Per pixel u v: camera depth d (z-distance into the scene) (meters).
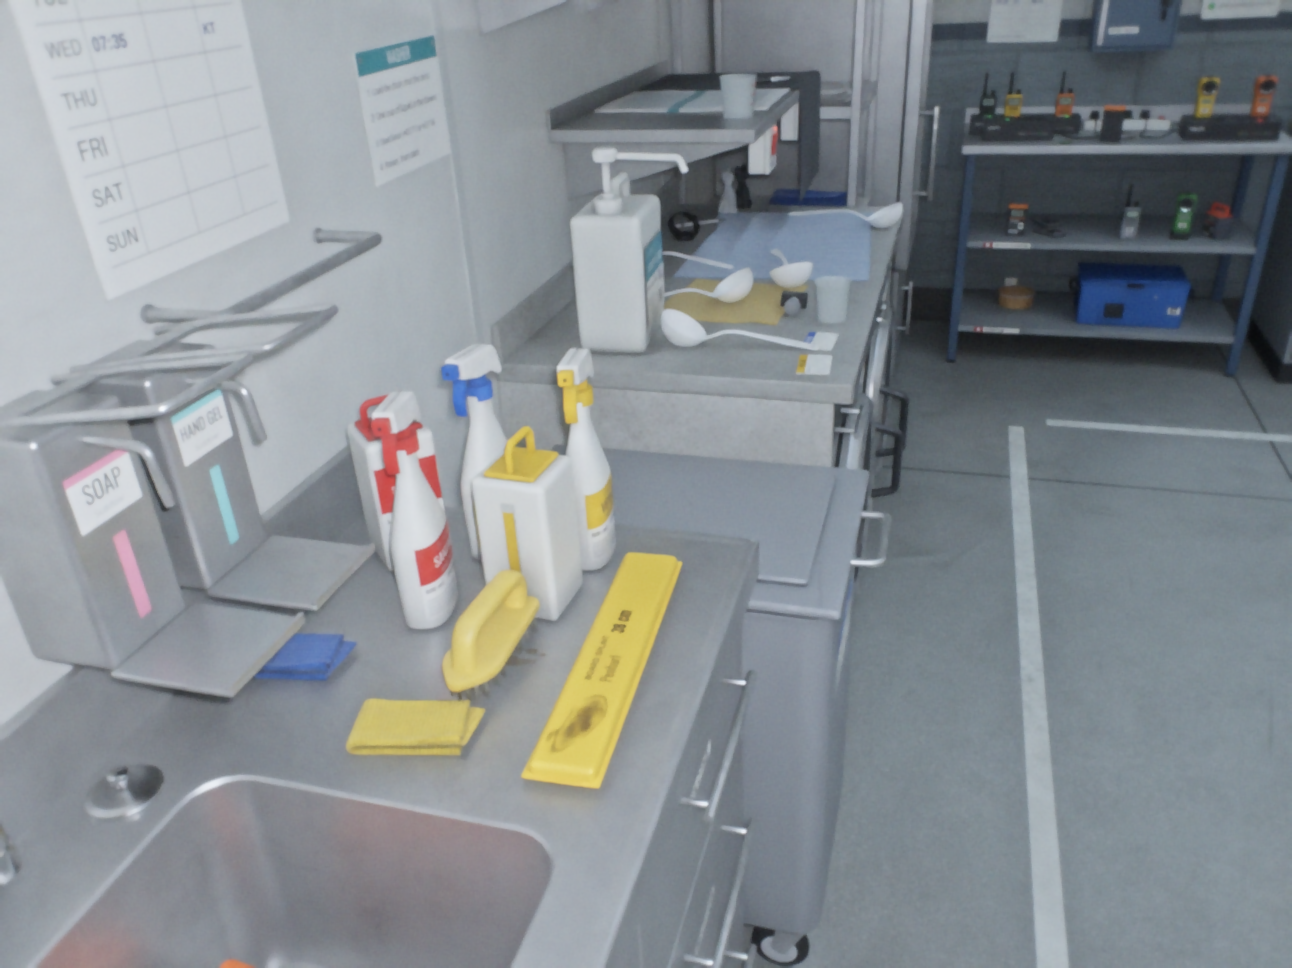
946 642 2.540
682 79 2.541
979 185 4.307
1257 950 1.752
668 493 1.620
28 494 0.816
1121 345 4.251
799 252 2.343
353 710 1.035
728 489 1.622
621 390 1.761
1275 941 1.766
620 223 1.696
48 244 0.897
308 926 1.033
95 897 0.846
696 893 1.214
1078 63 4.002
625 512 1.572
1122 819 2.017
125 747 1.003
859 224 2.540
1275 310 3.892
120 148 0.958
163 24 0.996
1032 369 4.069
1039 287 4.432
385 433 1.020
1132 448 3.422
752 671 1.230
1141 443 3.451
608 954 0.773
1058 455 3.402
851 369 1.701
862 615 2.656
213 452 0.986
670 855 1.055
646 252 1.742
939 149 4.285
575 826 0.884
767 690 1.439
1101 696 2.337
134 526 0.897
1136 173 4.124
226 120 1.091
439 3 1.507
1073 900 1.856
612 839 0.870
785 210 2.713
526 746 0.976
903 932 1.812
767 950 1.744
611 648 1.066
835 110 2.632
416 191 1.494
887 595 2.731
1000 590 2.727
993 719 2.286
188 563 0.990
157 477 0.832
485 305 1.751
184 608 0.967
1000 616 2.625
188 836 0.944
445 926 0.971
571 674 1.033
